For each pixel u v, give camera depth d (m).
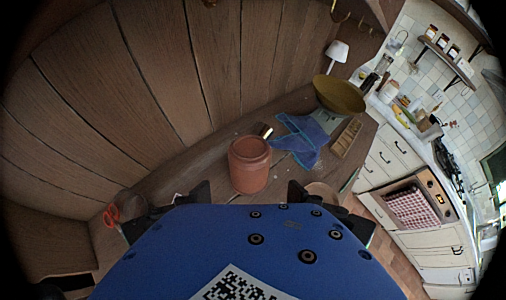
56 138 0.086
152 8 0.097
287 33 0.285
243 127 0.427
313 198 0.095
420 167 0.502
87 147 0.143
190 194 0.097
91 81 0.100
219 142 0.390
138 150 0.245
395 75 0.688
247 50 0.262
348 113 0.264
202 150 0.372
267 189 0.327
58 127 0.084
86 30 0.056
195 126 0.332
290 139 0.385
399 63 0.608
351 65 0.458
